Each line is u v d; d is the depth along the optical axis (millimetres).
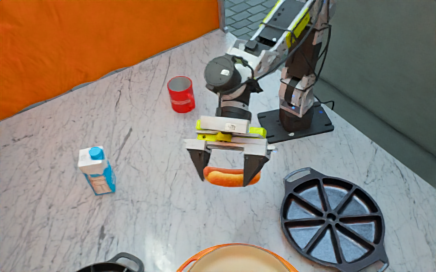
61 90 1300
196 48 1440
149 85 1306
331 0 837
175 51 1437
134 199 984
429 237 855
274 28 771
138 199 983
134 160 1076
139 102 1248
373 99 2253
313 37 889
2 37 1091
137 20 1302
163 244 890
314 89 2509
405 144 2132
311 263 833
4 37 1093
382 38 1989
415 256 828
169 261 860
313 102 1065
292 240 866
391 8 1858
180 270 812
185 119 1177
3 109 1219
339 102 2406
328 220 869
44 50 1183
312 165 1019
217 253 828
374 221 883
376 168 997
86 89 1316
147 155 1086
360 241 844
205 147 747
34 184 1042
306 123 1082
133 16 1284
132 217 947
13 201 1008
